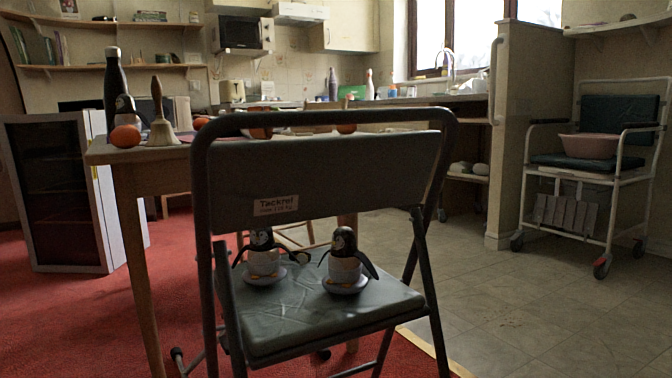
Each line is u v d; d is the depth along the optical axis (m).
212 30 3.267
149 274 2.061
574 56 2.341
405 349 1.365
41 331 1.492
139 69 3.174
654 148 2.044
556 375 1.186
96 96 3.044
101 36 2.975
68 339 1.436
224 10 3.298
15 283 1.948
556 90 2.298
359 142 0.612
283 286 0.794
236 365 0.589
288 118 0.518
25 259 2.289
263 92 3.640
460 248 2.317
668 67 1.939
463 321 1.529
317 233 2.671
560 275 1.907
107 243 2.030
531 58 2.125
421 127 2.756
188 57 3.233
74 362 1.296
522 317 1.542
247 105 3.097
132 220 0.906
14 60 2.735
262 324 0.655
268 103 3.181
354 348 1.345
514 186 2.251
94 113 1.926
